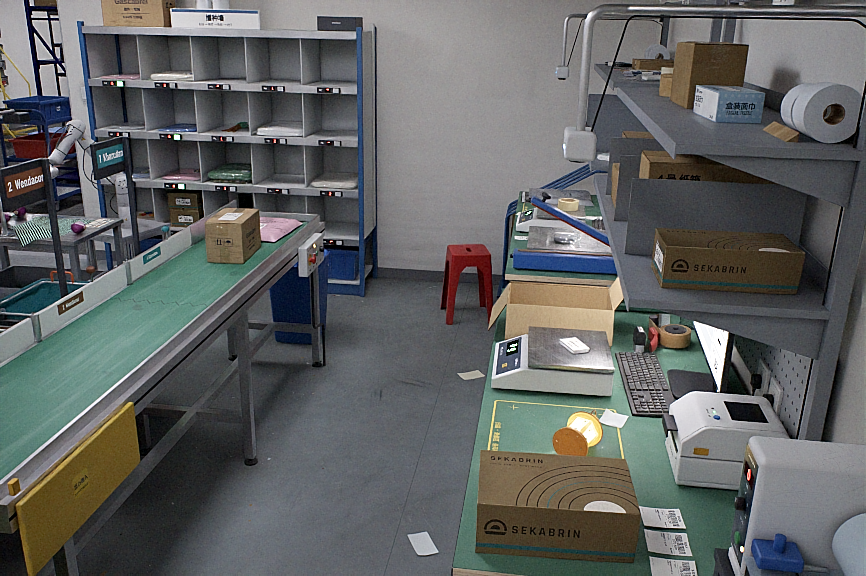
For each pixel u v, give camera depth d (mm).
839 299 1645
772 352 2124
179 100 5701
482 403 2305
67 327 2799
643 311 3064
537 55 5259
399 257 5865
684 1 3720
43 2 7756
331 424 3788
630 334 2836
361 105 5071
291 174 5764
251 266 3516
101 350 2614
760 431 1833
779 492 1270
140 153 5878
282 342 4725
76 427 2097
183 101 5700
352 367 4407
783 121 1995
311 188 5318
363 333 4883
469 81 5377
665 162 2034
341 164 5685
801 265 1727
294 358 4508
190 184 5412
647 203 1989
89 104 5331
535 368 2342
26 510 1840
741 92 1923
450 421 3838
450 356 4576
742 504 1325
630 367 2522
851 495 1254
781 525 1289
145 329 2795
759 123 1945
